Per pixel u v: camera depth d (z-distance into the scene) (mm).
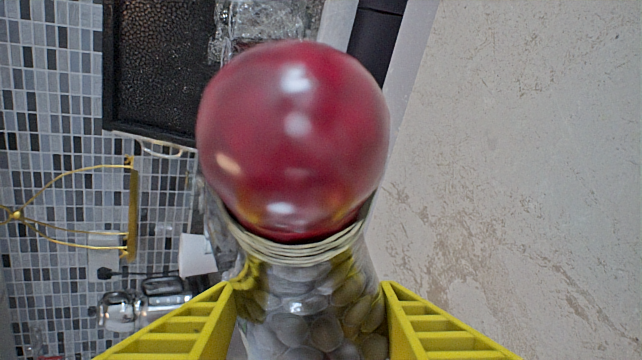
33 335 1506
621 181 279
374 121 70
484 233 391
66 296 1476
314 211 69
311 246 84
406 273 501
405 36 524
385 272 544
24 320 1477
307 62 67
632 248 271
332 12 580
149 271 1522
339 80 68
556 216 323
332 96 66
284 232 77
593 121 299
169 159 1334
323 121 64
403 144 517
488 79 393
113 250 1388
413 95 502
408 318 119
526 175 350
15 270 1372
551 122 330
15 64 1085
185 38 1101
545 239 331
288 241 82
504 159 372
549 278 326
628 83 277
